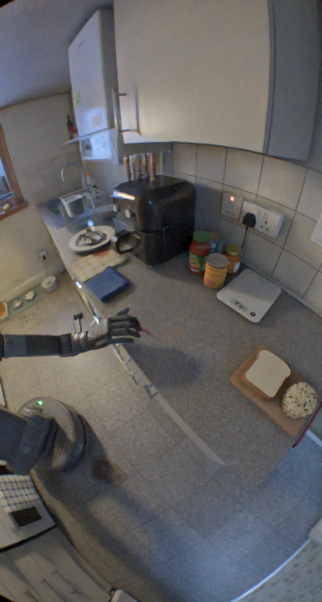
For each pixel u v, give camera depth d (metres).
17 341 0.396
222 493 0.779
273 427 0.365
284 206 0.508
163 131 0.366
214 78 0.191
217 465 0.917
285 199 0.490
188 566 0.399
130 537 0.569
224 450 0.344
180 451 1.000
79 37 0.214
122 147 0.589
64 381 1.324
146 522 0.657
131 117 0.403
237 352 0.515
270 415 0.374
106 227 0.982
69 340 0.520
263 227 0.581
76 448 0.825
